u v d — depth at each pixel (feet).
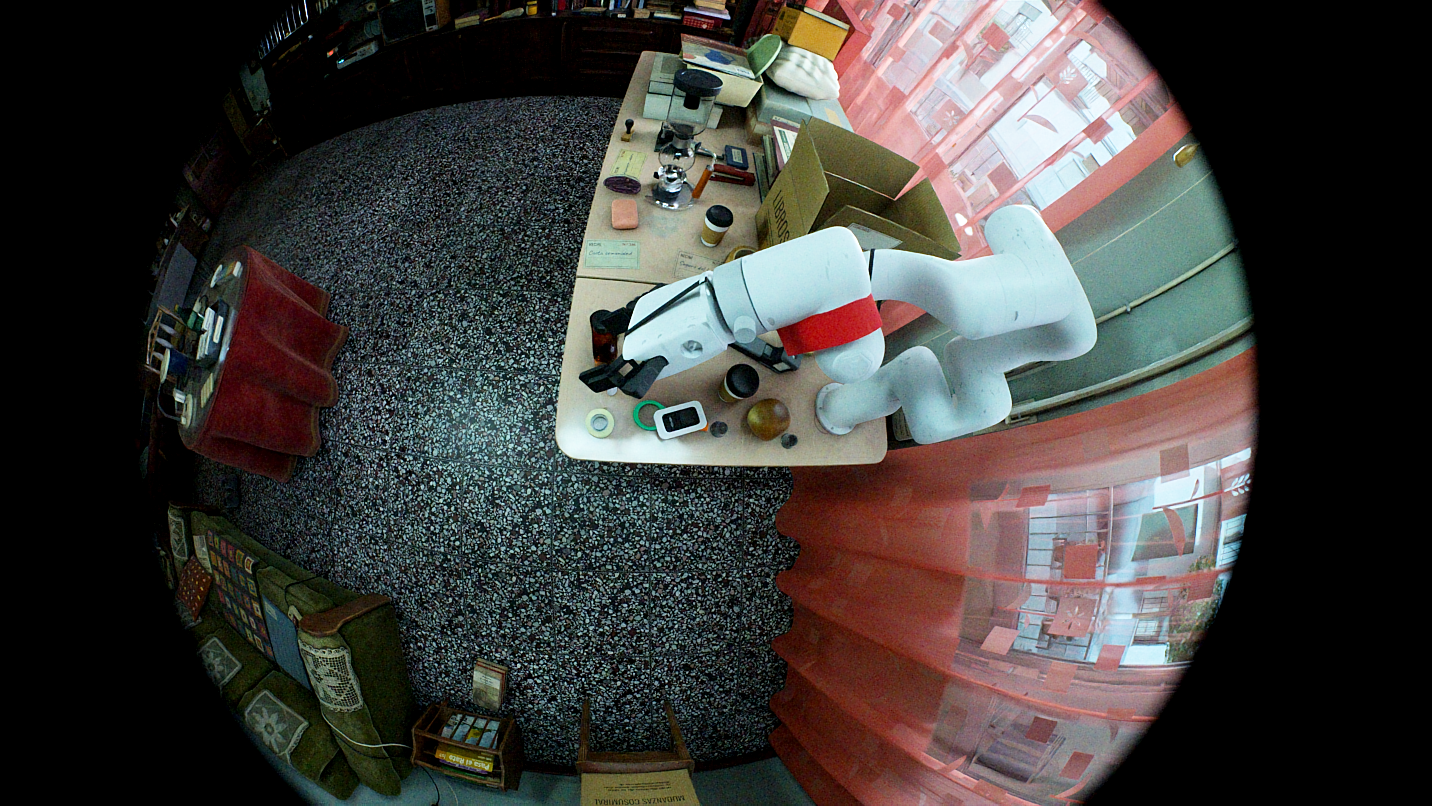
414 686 2.774
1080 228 1.253
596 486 4.349
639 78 3.203
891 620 2.326
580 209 5.279
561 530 4.099
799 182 2.029
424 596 3.325
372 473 3.521
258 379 1.819
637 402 2.257
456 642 3.268
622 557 4.197
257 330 1.700
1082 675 0.705
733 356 2.495
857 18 2.055
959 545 1.844
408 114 4.965
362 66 2.678
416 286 4.292
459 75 4.483
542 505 4.118
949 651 1.607
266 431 2.010
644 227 2.593
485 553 3.758
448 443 3.970
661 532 4.397
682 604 4.206
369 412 3.695
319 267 3.757
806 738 2.839
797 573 4.278
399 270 4.257
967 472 2.157
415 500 3.648
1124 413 0.853
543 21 3.778
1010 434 1.697
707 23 4.252
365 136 4.524
